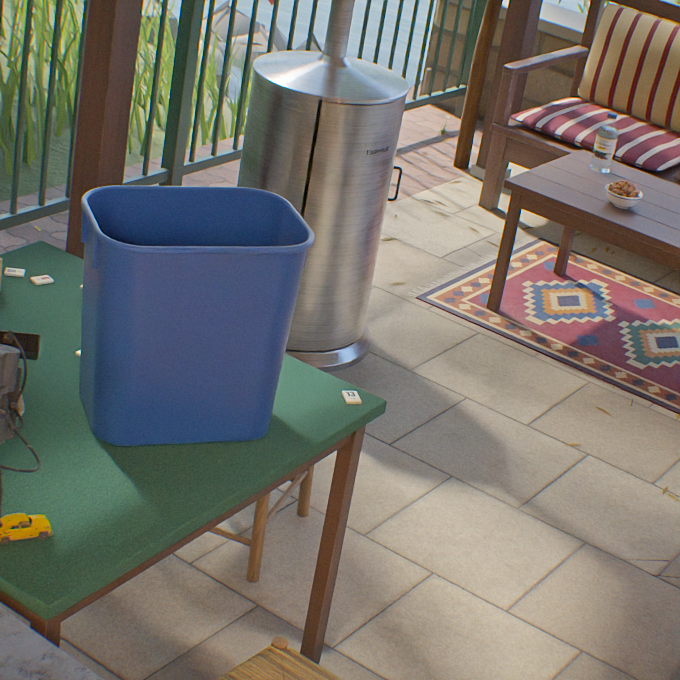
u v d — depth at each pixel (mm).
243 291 2314
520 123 5464
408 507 3543
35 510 2185
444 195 5597
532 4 5504
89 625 2934
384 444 3804
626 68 5553
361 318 4191
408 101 6113
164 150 4930
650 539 3571
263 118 3888
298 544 3326
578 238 5407
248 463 2411
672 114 5475
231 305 2320
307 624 2886
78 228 3914
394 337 4395
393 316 4529
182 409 2390
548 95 6319
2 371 1803
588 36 5763
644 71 5511
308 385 2691
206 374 2371
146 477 2321
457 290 4775
